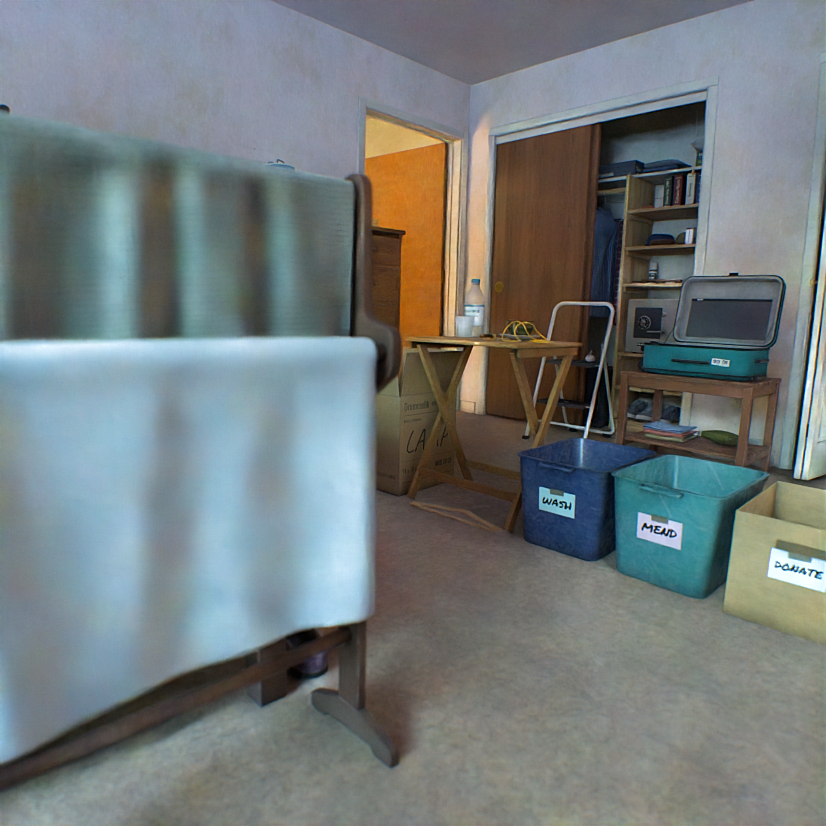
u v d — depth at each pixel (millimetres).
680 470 1960
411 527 2082
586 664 1270
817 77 2776
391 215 4764
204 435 676
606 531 1825
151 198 667
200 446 674
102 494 599
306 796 893
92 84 2598
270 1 3133
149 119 2795
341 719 1044
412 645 1332
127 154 640
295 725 1054
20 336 588
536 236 4046
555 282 3976
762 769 959
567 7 3122
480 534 2032
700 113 3848
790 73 2857
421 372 2410
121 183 638
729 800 894
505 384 4360
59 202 608
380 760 972
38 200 591
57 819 821
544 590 1621
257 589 748
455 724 1070
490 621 1447
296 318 818
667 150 4032
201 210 701
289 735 1027
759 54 2946
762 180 3008
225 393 685
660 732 1054
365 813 865
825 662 1277
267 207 781
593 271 4049
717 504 1503
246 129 3150
